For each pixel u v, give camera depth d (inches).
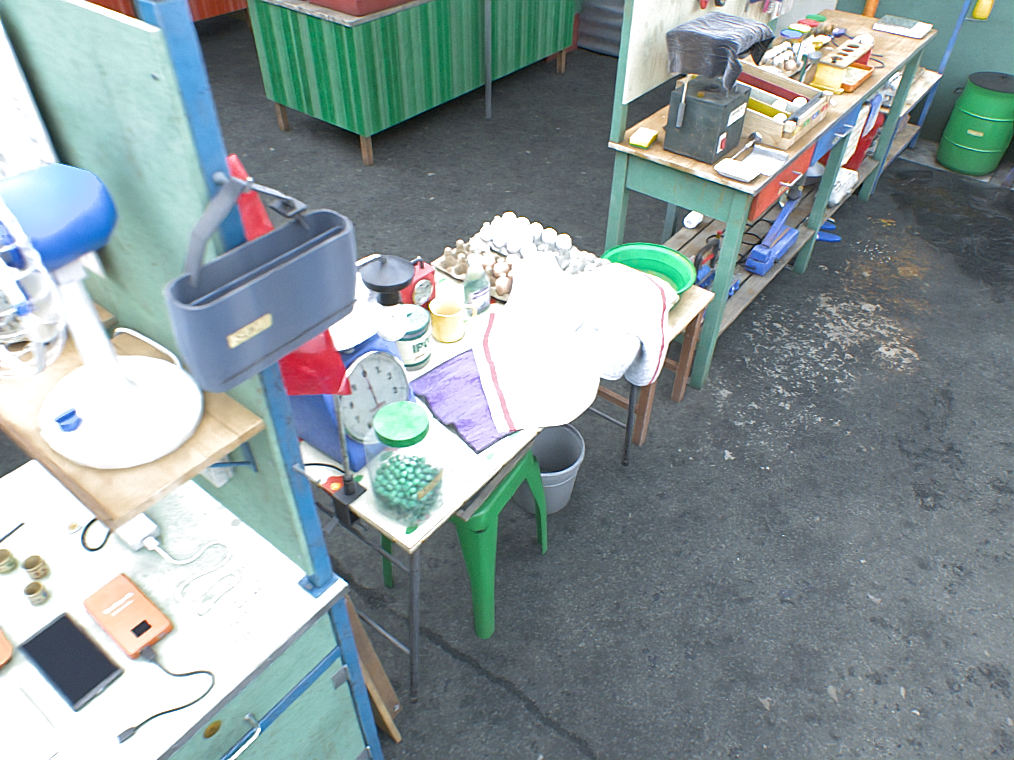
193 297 28.83
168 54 24.92
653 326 73.32
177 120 26.09
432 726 71.26
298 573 47.27
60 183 28.33
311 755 54.28
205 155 27.51
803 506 91.75
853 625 79.82
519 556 85.73
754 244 120.12
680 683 74.77
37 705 40.81
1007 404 105.97
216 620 44.73
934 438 100.75
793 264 132.23
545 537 84.42
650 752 69.76
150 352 39.48
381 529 54.85
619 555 86.03
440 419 63.11
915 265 132.56
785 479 94.96
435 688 74.03
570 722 71.73
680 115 87.48
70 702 40.59
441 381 66.41
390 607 80.63
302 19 145.74
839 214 145.77
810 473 95.77
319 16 141.73
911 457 98.10
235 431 35.27
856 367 111.52
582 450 86.40
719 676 75.38
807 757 69.63
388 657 76.38
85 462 33.27
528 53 182.98
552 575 83.91
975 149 154.61
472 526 68.81
